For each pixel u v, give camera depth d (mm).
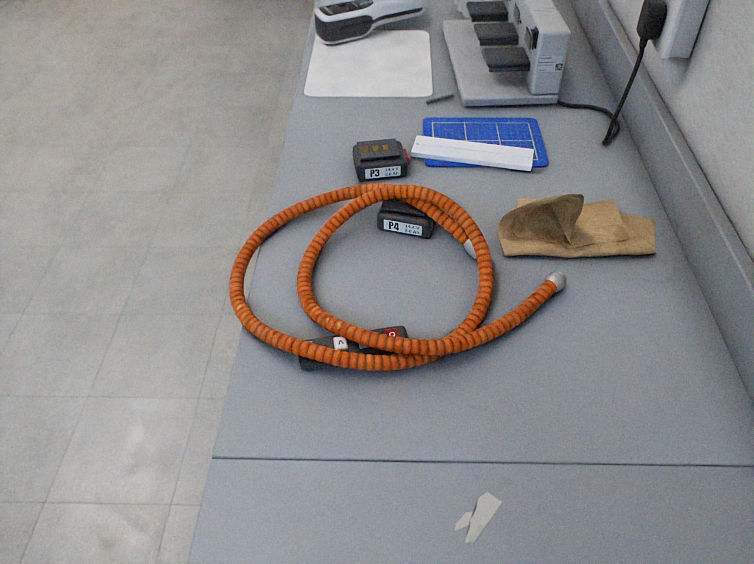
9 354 1890
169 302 2031
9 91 2980
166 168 2539
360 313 748
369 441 630
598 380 678
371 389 673
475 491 592
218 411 1745
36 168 2548
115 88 2990
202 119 2792
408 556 551
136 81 3034
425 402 661
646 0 835
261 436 635
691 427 637
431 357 686
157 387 1802
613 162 953
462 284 779
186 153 2611
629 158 960
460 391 670
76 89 2987
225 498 590
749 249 698
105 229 2283
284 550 556
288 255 818
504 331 711
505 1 1196
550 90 1045
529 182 921
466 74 1104
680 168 824
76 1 3703
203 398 1776
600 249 801
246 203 2378
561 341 715
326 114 1056
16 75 3088
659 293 765
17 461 1645
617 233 815
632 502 583
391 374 686
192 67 3127
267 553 554
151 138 2691
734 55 733
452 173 938
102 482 1602
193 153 2610
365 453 620
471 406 657
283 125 2751
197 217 2324
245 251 806
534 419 645
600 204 852
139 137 2697
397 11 1238
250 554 554
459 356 702
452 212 787
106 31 3419
